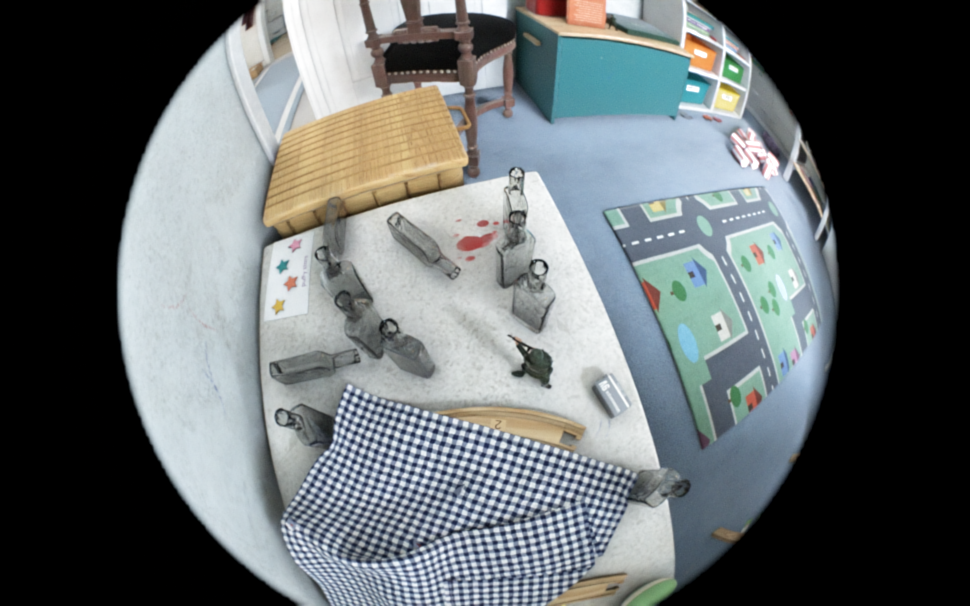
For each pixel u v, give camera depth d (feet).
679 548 1.806
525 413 1.177
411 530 0.921
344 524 0.902
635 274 3.149
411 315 1.404
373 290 1.465
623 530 0.943
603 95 3.898
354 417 1.187
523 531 0.936
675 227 3.366
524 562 0.869
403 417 1.176
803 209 3.657
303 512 0.864
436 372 1.292
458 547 0.921
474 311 1.400
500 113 4.396
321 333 1.382
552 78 3.639
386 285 1.473
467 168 3.873
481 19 2.691
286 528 0.768
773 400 2.343
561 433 1.125
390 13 3.133
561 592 0.773
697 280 3.062
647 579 0.771
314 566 0.744
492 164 3.888
